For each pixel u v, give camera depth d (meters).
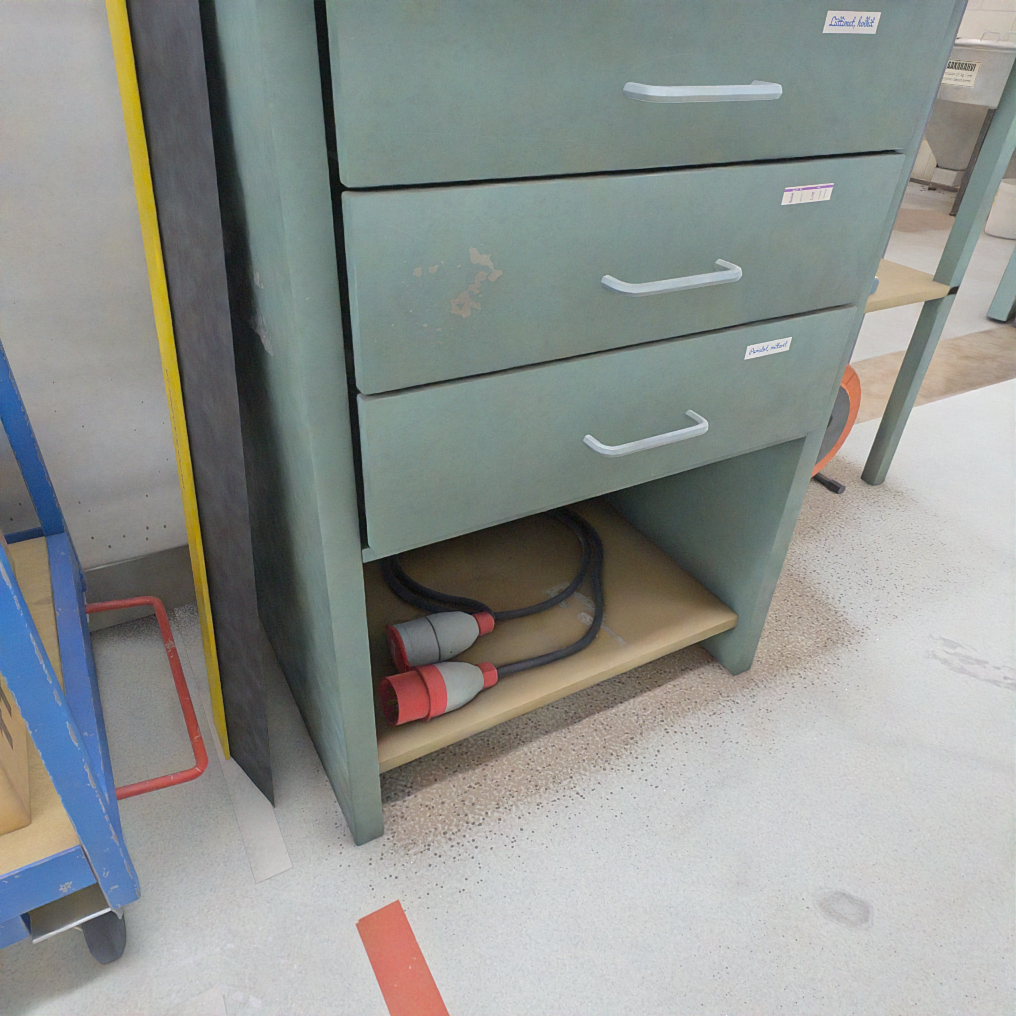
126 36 0.553
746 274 0.692
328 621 0.695
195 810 0.915
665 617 1.078
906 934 0.834
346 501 0.626
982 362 2.179
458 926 0.817
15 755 0.663
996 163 1.252
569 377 0.652
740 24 0.560
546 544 1.207
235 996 0.753
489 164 0.519
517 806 0.938
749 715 1.074
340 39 0.438
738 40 0.565
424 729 0.897
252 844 0.882
